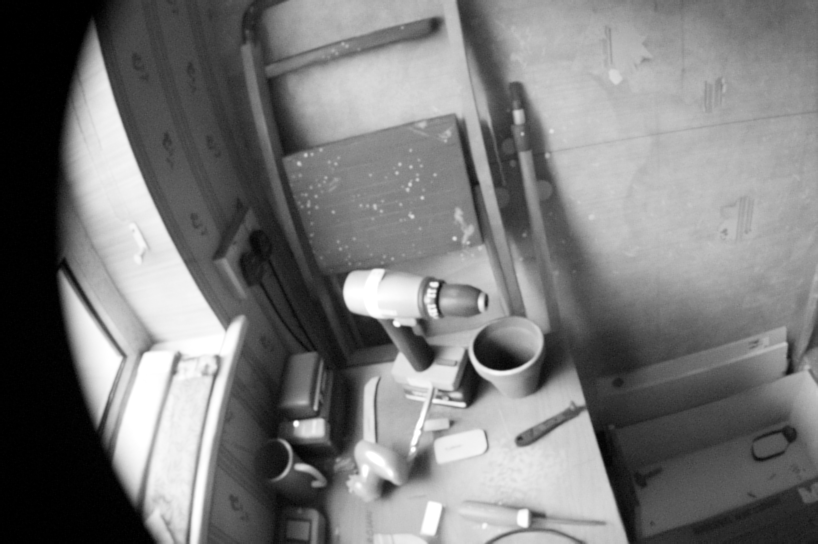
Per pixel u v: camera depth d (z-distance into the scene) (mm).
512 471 654
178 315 551
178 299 537
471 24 791
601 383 1388
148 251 478
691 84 964
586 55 879
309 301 966
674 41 904
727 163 1094
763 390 1346
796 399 1443
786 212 1227
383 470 585
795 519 1238
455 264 1056
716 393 1491
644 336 1344
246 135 759
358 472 632
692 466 1413
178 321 556
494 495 621
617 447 1207
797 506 1270
